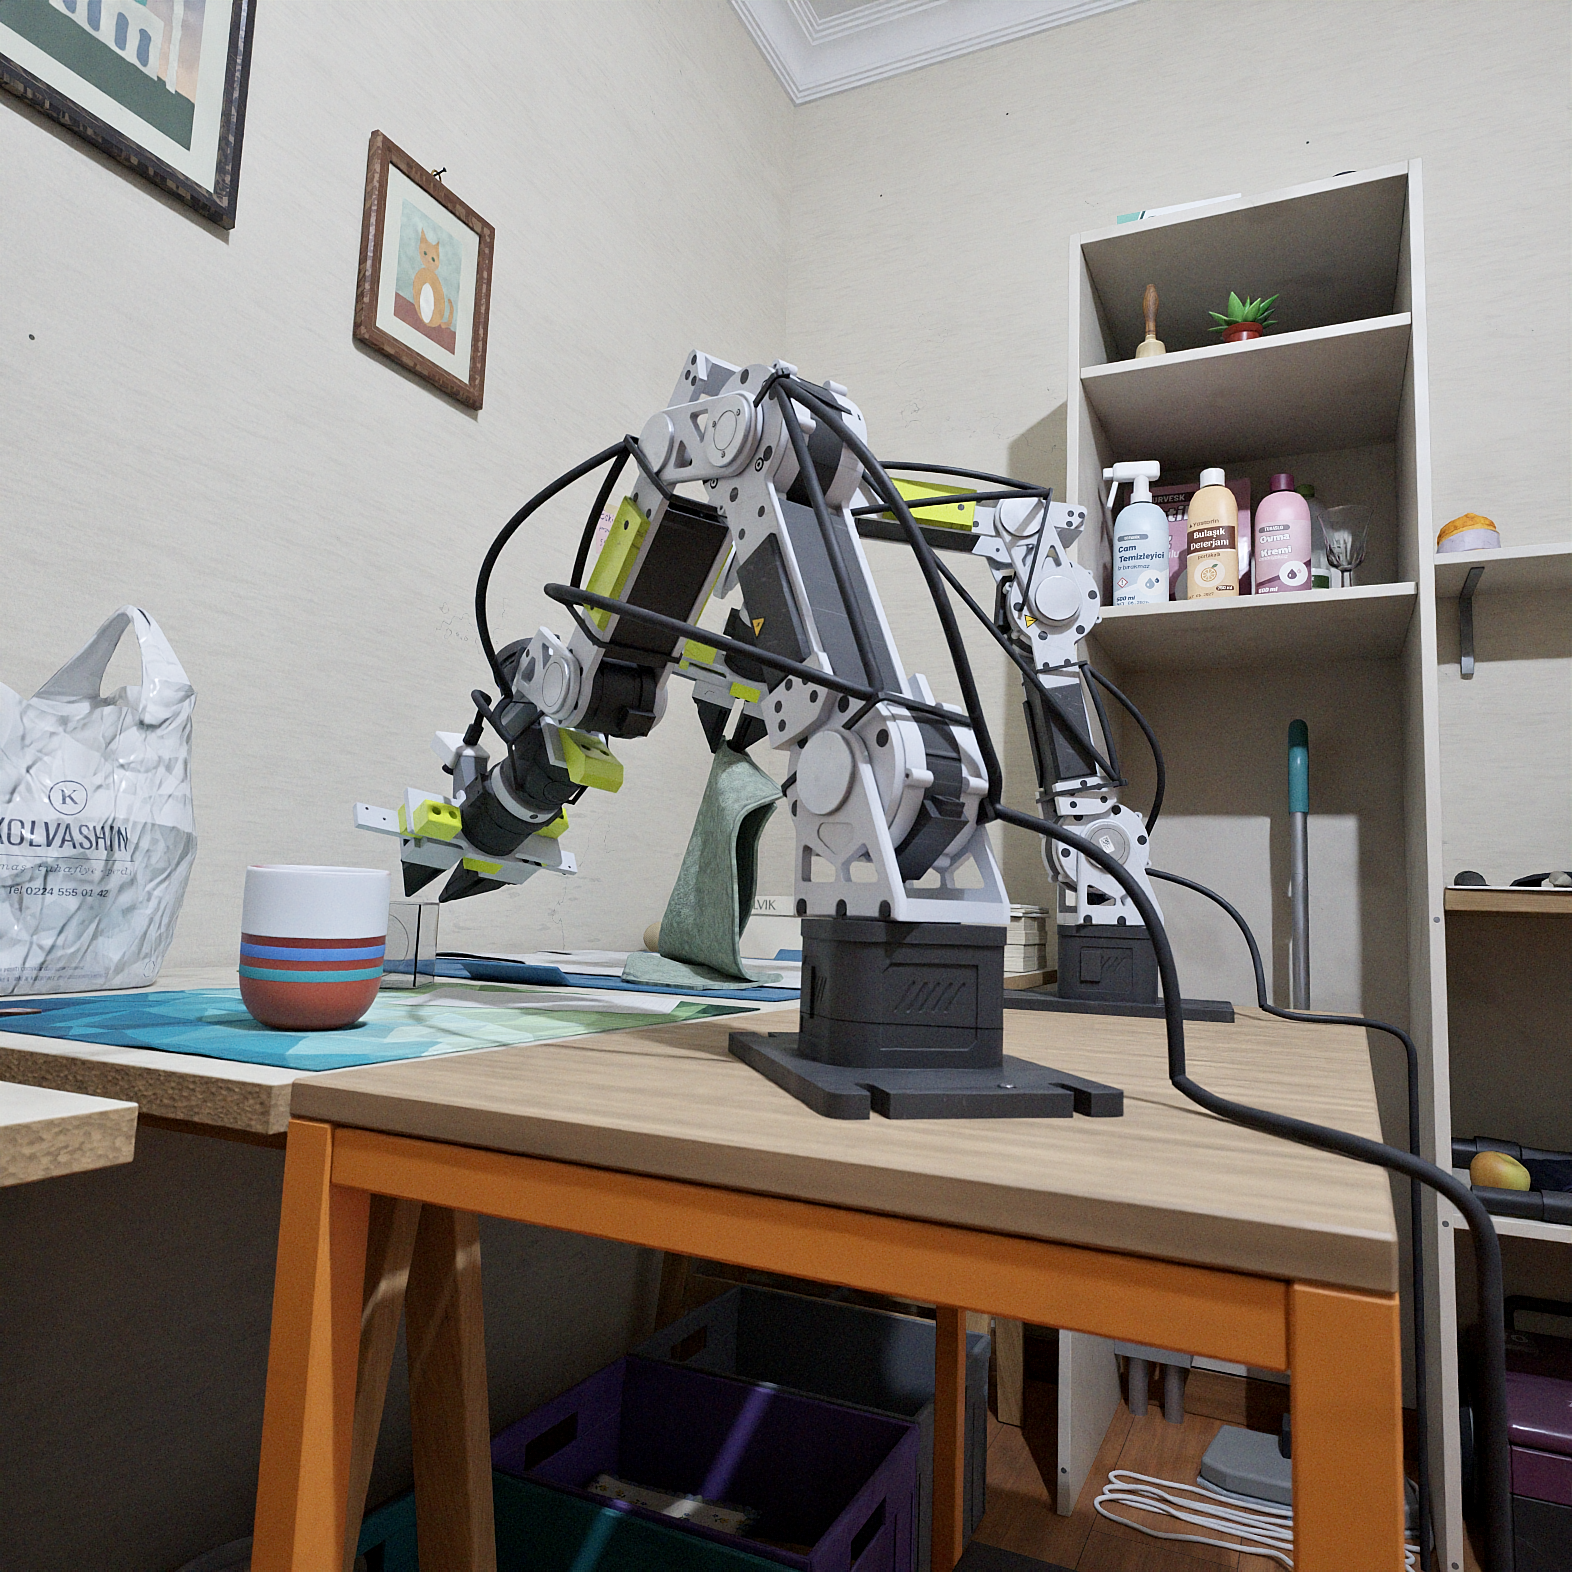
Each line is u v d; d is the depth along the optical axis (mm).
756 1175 377
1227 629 1791
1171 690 2094
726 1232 381
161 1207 1162
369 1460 595
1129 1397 1943
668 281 2104
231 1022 689
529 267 1732
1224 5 2222
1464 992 1839
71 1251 1078
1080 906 990
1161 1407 1963
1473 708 1896
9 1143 389
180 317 1197
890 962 505
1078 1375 1658
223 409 1242
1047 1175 348
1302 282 1891
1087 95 2322
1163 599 1820
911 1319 1661
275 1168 1288
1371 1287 295
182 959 1188
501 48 1680
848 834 532
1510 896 1442
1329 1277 300
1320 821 1960
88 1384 1091
